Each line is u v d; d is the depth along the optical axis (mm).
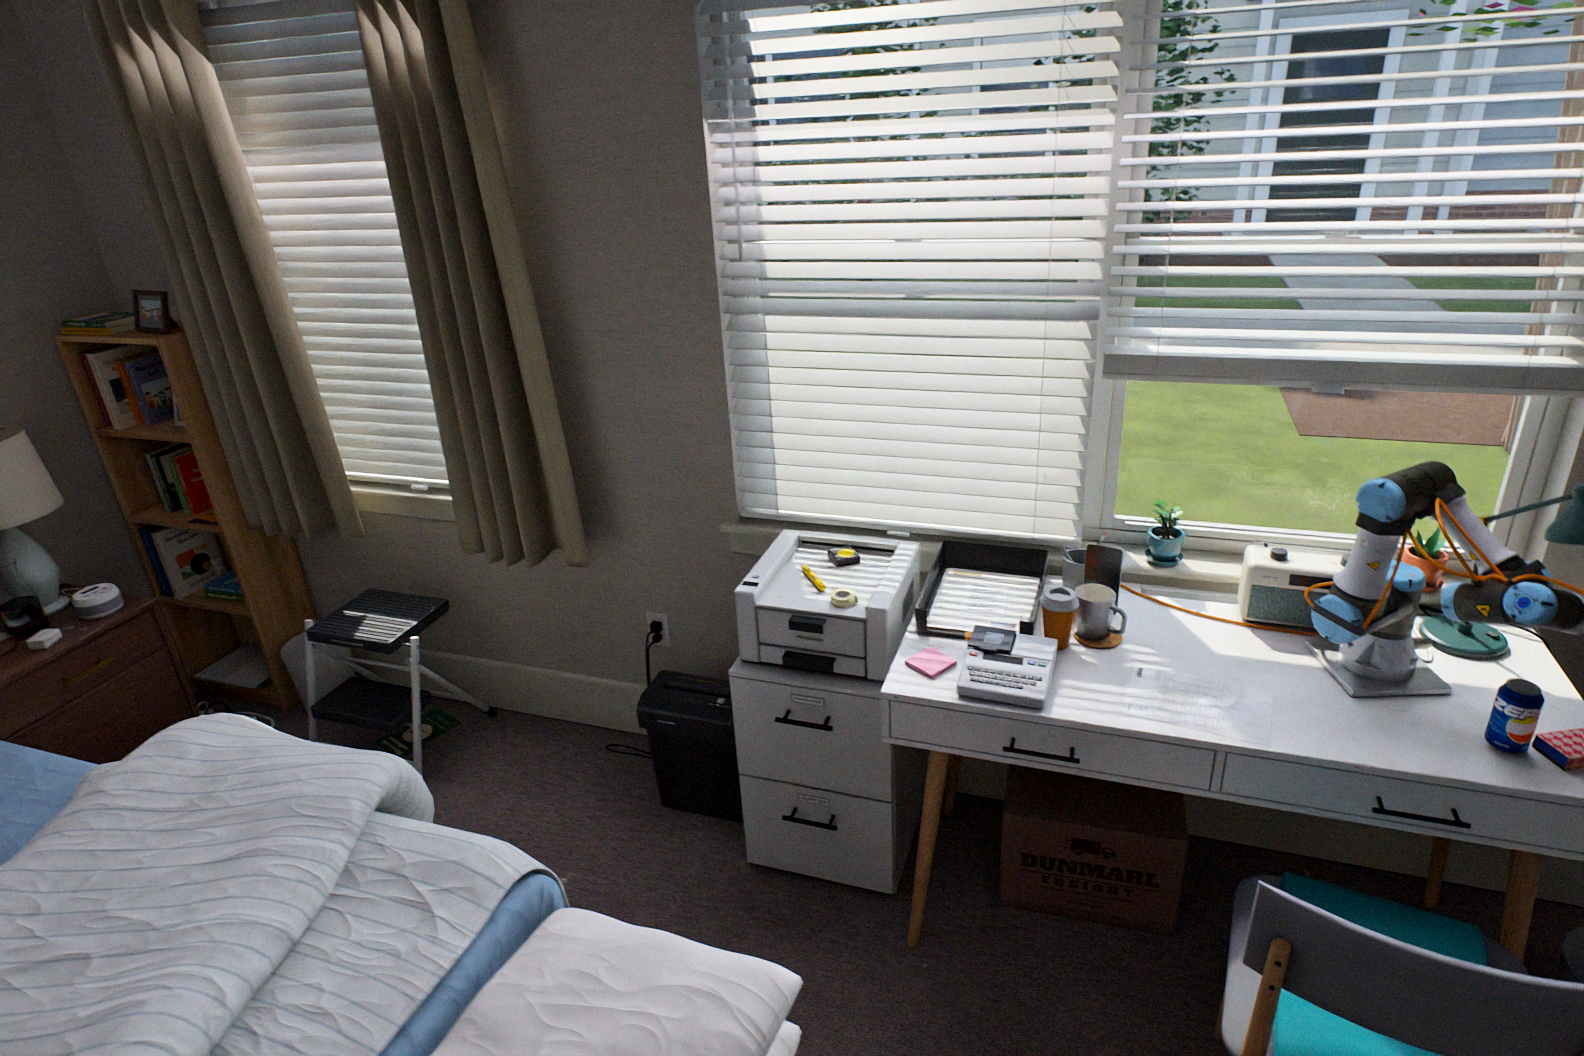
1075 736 1740
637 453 2543
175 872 1536
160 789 1714
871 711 2063
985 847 2439
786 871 2401
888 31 1944
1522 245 1735
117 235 2849
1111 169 1952
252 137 2569
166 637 2744
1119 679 1836
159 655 2734
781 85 2056
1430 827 1584
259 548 3009
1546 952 2062
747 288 2263
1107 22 1789
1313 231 1805
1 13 2596
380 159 2444
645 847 2507
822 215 2122
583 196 2285
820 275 2175
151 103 2374
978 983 2070
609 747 2908
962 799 2608
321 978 1436
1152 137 1853
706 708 2453
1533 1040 1153
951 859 2407
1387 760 1581
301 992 1415
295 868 1539
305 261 2662
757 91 2065
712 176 2181
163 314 2677
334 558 3122
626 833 2559
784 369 2337
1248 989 1513
